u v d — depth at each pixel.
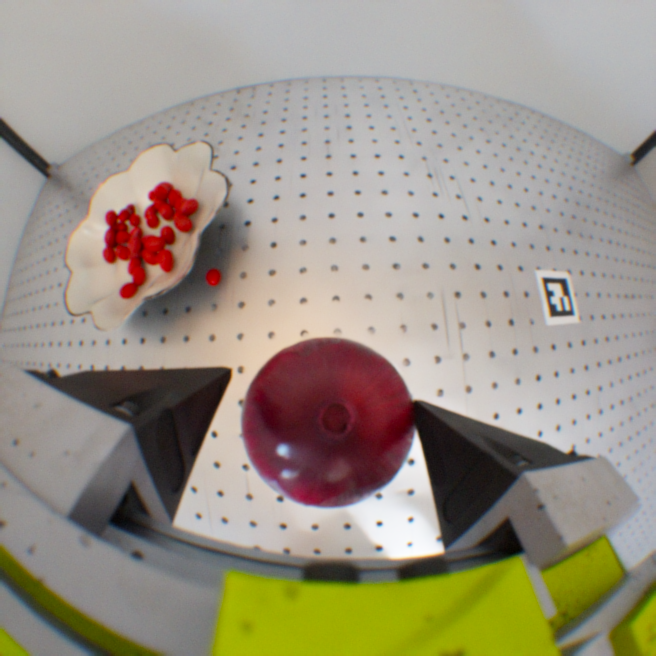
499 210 0.221
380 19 0.175
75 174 0.258
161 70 0.200
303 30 0.191
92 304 0.167
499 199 0.224
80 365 0.197
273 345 0.197
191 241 0.177
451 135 0.243
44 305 0.210
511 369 0.191
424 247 0.212
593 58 0.117
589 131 0.261
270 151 0.238
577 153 0.252
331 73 0.265
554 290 0.204
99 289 0.187
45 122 0.168
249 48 0.207
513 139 0.248
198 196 0.198
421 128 0.245
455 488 0.064
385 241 0.213
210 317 0.202
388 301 0.203
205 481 0.176
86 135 0.246
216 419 0.186
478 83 0.253
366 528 0.168
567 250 0.214
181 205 0.197
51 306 0.209
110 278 0.196
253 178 0.230
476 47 0.191
